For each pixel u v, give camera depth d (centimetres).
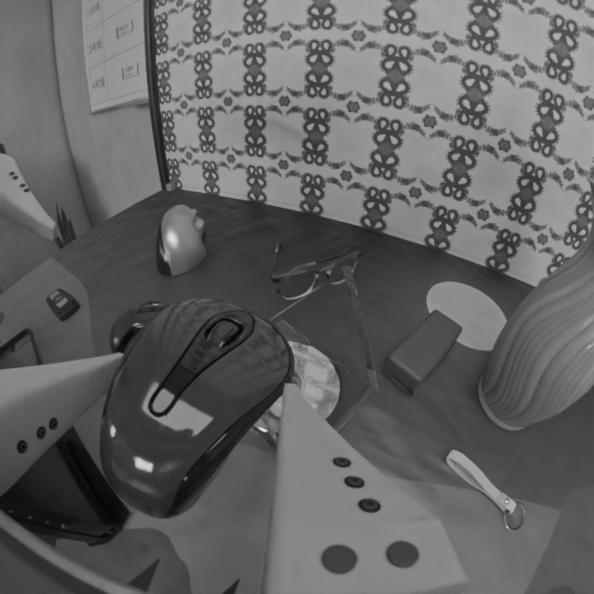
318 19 31.2
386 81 34.3
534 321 17.2
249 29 36.0
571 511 12.6
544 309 16.4
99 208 139.8
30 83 78.1
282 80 41.0
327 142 45.4
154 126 56.8
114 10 55.2
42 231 9.8
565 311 14.3
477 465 19.5
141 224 53.2
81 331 31.0
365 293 38.0
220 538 15.9
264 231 50.2
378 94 36.2
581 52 14.7
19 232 110.5
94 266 42.0
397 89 34.4
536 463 18.0
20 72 69.2
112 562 12.4
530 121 26.5
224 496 18.7
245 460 21.3
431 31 25.7
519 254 39.6
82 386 6.7
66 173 126.5
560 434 19.7
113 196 124.8
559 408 15.5
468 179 37.7
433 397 25.7
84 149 114.6
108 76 76.8
